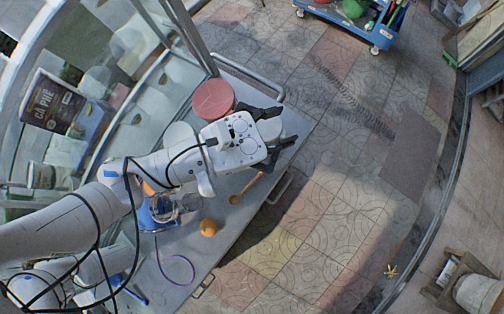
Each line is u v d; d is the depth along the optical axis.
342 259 1.137
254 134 0.328
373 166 1.260
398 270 1.045
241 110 0.362
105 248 0.389
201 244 0.472
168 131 0.442
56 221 0.103
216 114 0.421
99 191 0.188
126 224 0.504
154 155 0.281
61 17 0.127
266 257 1.200
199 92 0.441
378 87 1.387
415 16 1.543
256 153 0.317
